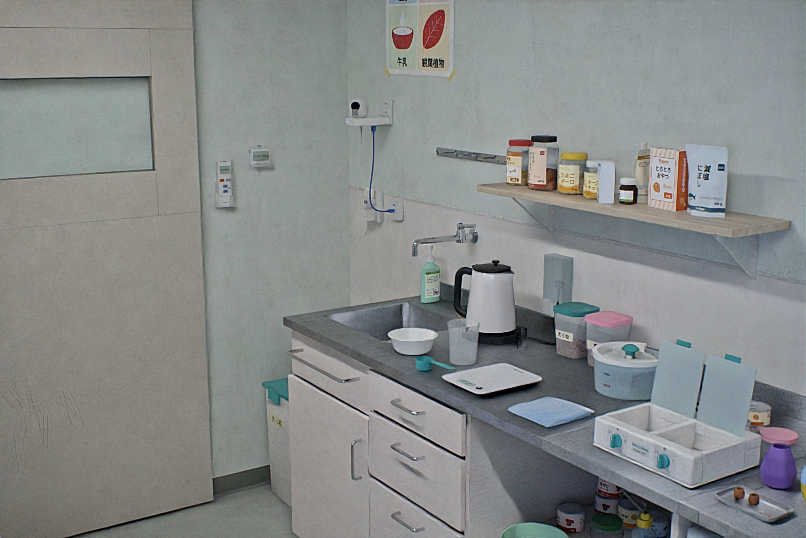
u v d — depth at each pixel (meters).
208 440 3.862
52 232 3.396
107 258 3.517
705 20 2.503
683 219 2.381
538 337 3.097
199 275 3.722
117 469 3.676
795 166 2.338
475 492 2.621
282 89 3.832
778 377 2.446
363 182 3.973
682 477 2.022
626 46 2.734
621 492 2.789
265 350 3.990
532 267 3.174
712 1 2.479
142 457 3.722
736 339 2.540
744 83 2.429
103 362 3.575
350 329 3.188
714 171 2.388
